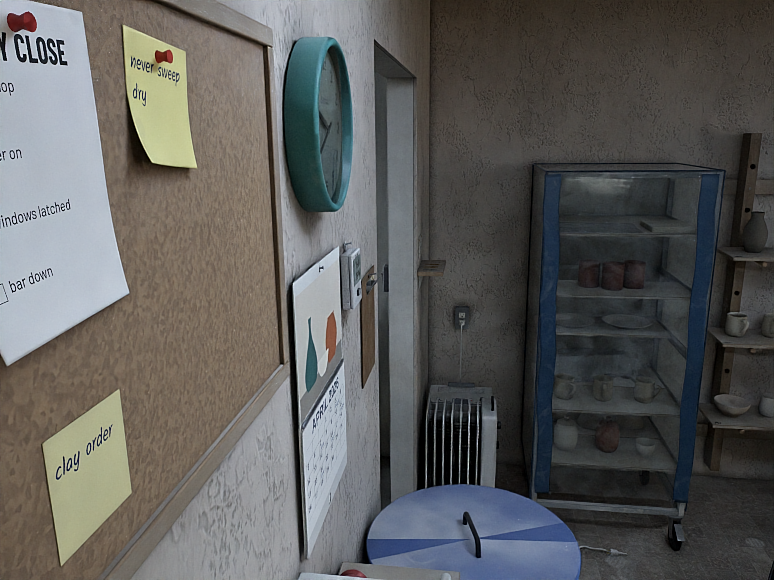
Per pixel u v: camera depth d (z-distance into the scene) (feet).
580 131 10.123
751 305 10.379
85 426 1.235
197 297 1.728
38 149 1.086
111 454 1.327
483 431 9.200
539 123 10.185
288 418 2.764
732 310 10.061
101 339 1.286
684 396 8.704
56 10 1.122
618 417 10.486
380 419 11.842
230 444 1.937
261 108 2.203
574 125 10.115
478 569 4.359
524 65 10.011
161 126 1.493
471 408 10.156
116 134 1.322
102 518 1.300
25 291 1.049
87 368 1.241
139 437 1.442
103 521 1.304
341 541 3.982
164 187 1.531
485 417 9.152
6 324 0.996
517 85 10.096
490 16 9.912
